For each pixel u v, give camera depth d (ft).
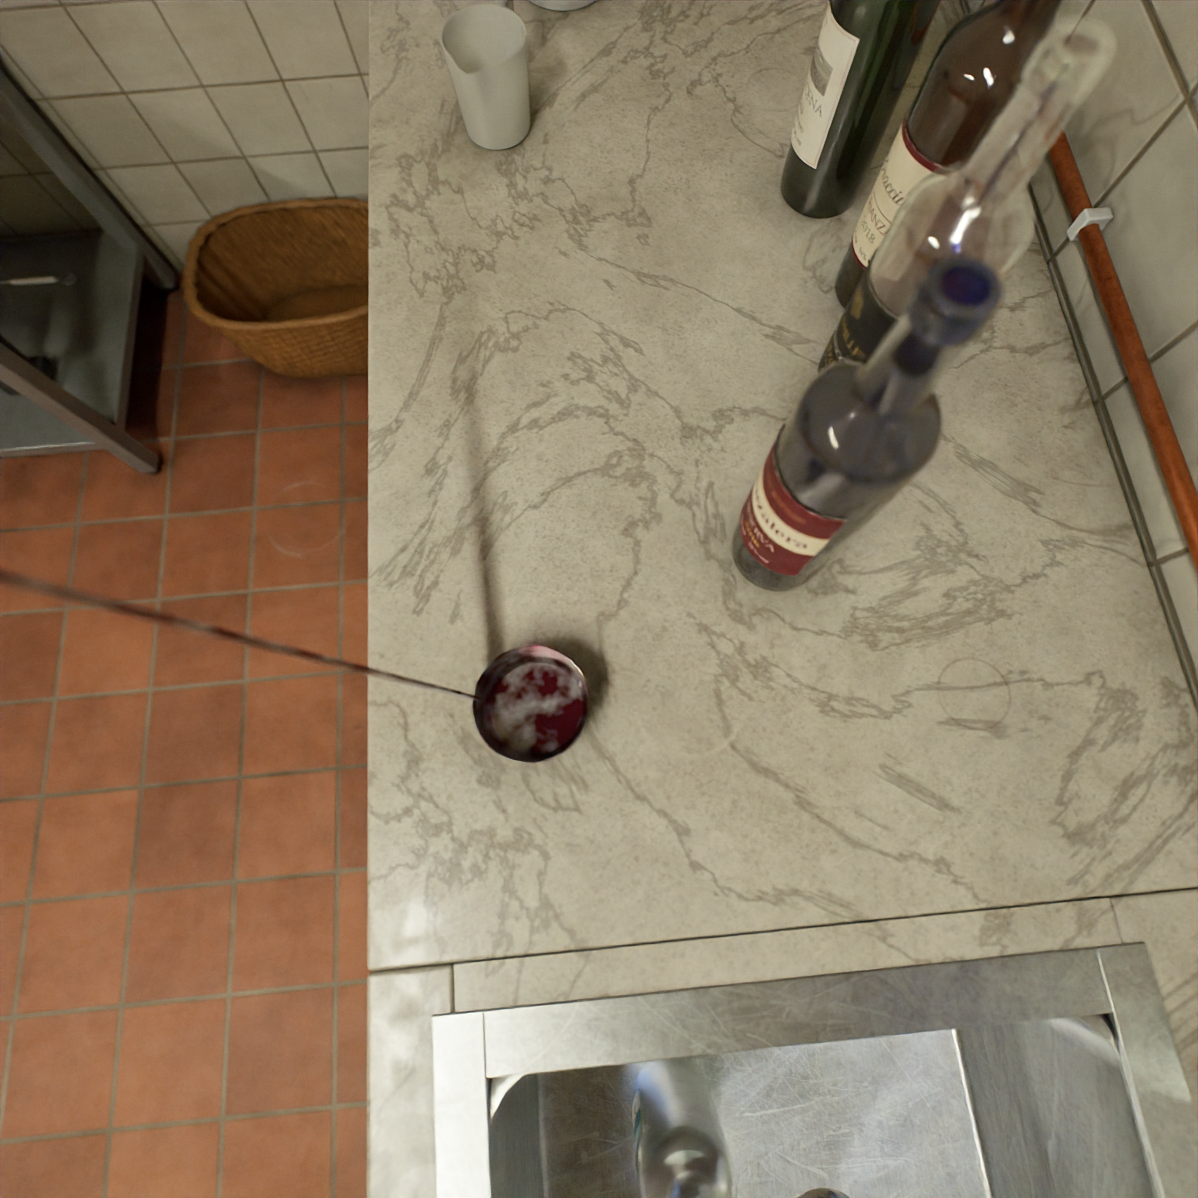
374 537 1.793
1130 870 1.553
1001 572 1.753
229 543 4.941
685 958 1.510
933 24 2.291
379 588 1.754
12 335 4.832
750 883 1.552
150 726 4.580
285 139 4.580
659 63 2.252
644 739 1.643
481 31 2.009
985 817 1.588
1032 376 1.913
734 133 2.166
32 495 5.059
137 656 4.714
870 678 1.680
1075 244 1.928
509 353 1.946
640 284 2.009
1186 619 1.681
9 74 4.031
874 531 1.787
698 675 1.685
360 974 4.154
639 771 1.622
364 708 4.603
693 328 1.965
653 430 1.875
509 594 1.747
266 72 4.156
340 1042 4.053
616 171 2.127
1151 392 1.649
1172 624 1.723
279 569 4.883
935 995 1.480
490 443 1.867
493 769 1.626
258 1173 3.875
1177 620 1.707
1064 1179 1.696
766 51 2.263
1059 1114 1.692
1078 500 1.807
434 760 1.633
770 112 2.189
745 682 1.679
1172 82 1.584
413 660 1.701
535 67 2.251
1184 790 1.601
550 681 1.666
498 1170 1.479
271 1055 4.037
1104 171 1.803
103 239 5.060
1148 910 1.530
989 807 1.594
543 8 2.326
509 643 1.711
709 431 1.872
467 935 1.526
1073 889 1.543
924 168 1.494
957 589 1.742
